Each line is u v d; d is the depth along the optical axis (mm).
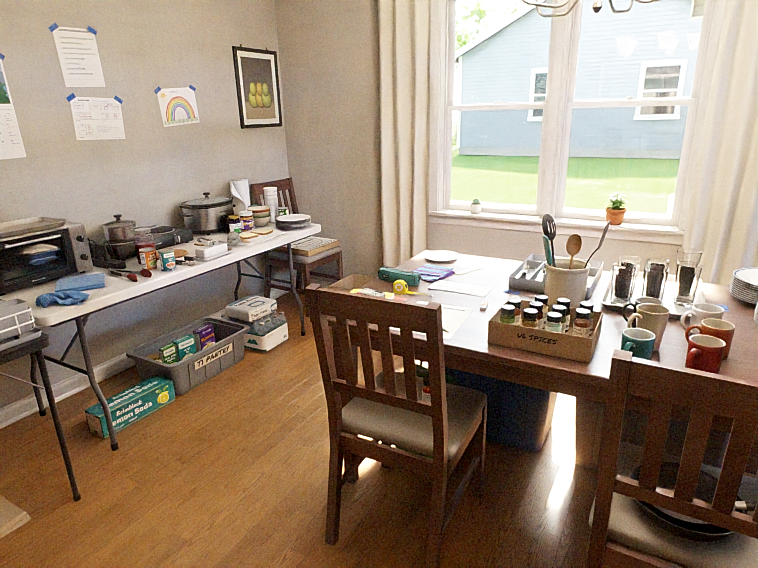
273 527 1867
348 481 2082
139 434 2436
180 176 3249
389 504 1962
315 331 1544
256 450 2298
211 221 3118
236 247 2839
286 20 3752
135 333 3122
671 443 1897
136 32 2862
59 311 1960
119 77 2813
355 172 3833
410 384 1474
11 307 1723
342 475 1830
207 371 2885
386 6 3249
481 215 3390
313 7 3613
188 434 2426
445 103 3405
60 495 2053
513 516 1888
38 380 2659
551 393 2142
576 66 3000
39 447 2358
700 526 1189
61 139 2594
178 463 2225
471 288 2050
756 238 2655
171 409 2637
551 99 3004
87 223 2770
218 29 3349
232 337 2983
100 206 2820
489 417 2270
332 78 3701
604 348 1523
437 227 3626
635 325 1633
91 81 2682
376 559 1722
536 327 1524
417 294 2011
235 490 2056
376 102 3582
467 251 3564
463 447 1681
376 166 3729
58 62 2532
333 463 1732
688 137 2799
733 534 1215
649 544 1212
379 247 3920
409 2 3196
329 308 1480
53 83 2525
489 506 1939
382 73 3368
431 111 3384
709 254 2764
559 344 1465
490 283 2115
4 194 2406
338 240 3934
